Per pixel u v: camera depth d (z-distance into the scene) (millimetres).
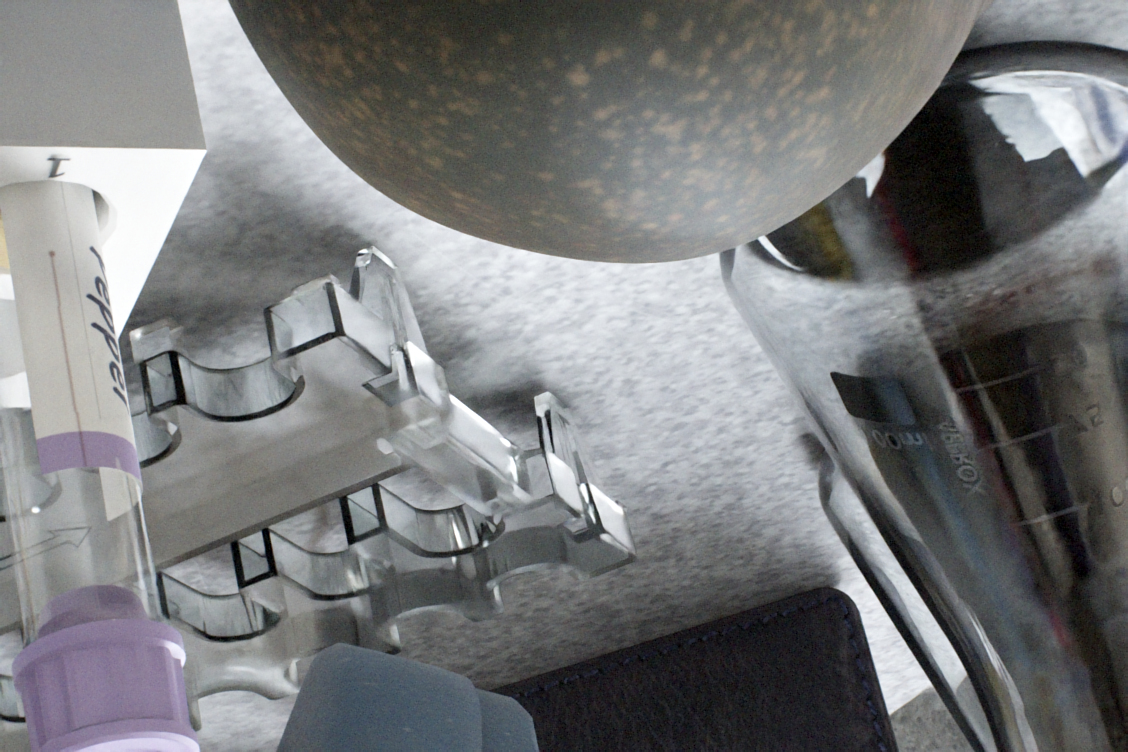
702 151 217
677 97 212
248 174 340
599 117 211
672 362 412
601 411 422
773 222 234
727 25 209
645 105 211
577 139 213
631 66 209
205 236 351
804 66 215
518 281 380
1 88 264
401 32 209
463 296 380
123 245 282
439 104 213
